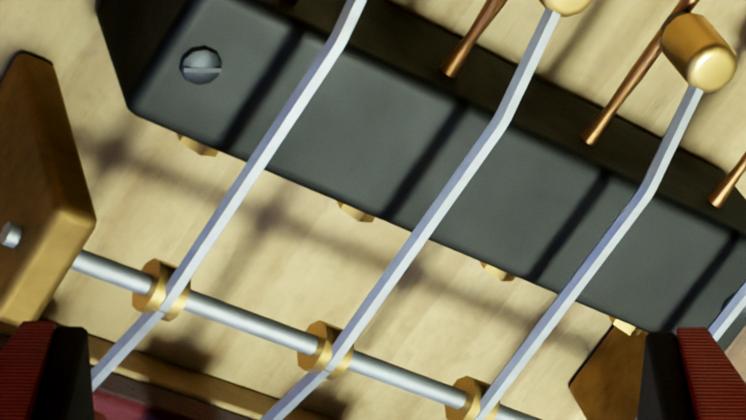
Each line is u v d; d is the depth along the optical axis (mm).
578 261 361
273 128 306
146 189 363
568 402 432
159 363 384
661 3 379
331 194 333
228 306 327
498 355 417
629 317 373
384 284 330
